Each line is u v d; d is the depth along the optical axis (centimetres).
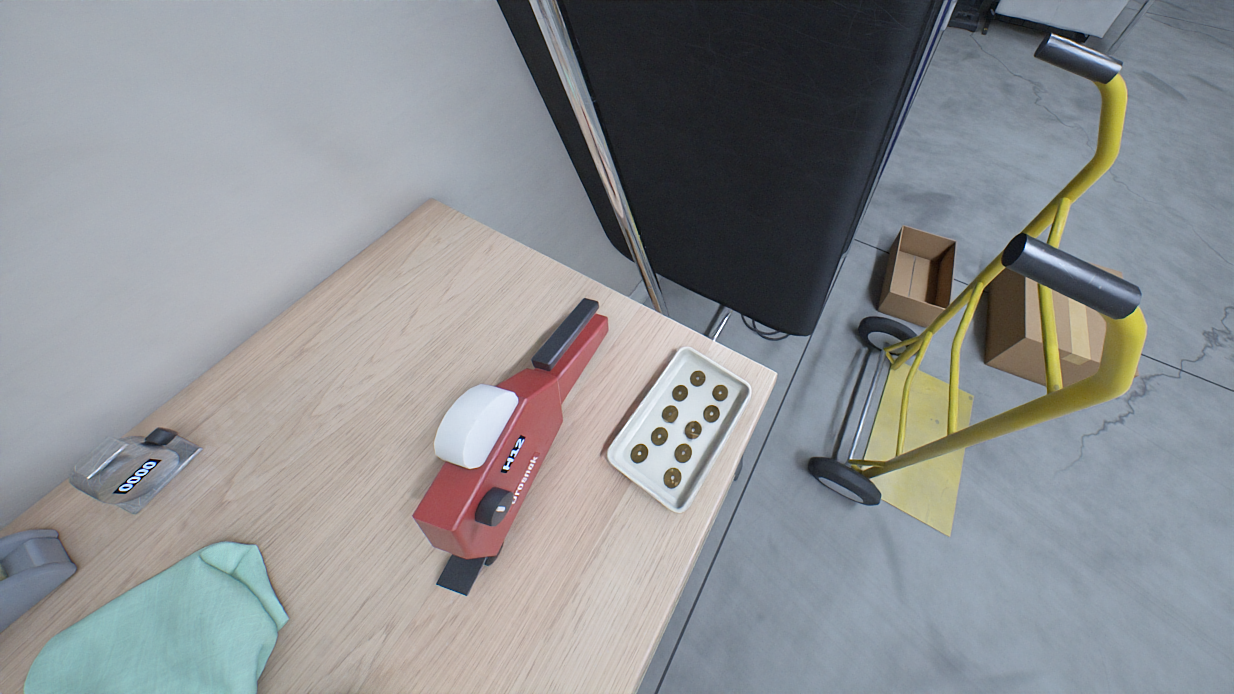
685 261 89.9
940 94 233.5
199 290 45.6
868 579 107.3
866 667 97.8
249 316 50.4
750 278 81.8
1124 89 52.0
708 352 51.8
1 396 36.8
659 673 96.2
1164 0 313.0
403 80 55.7
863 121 44.4
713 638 99.9
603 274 120.2
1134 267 167.8
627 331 53.1
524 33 58.9
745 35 42.0
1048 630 102.6
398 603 37.3
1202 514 118.1
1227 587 108.6
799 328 91.2
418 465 43.6
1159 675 98.5
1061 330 122.8
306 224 52.0
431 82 58.9
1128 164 203.9
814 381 136.9
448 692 34.2
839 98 42.9
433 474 43.2
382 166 57.3
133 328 42.3
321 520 40.6
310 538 39.8
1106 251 172.1
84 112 35.2
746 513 114.9
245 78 42.7
